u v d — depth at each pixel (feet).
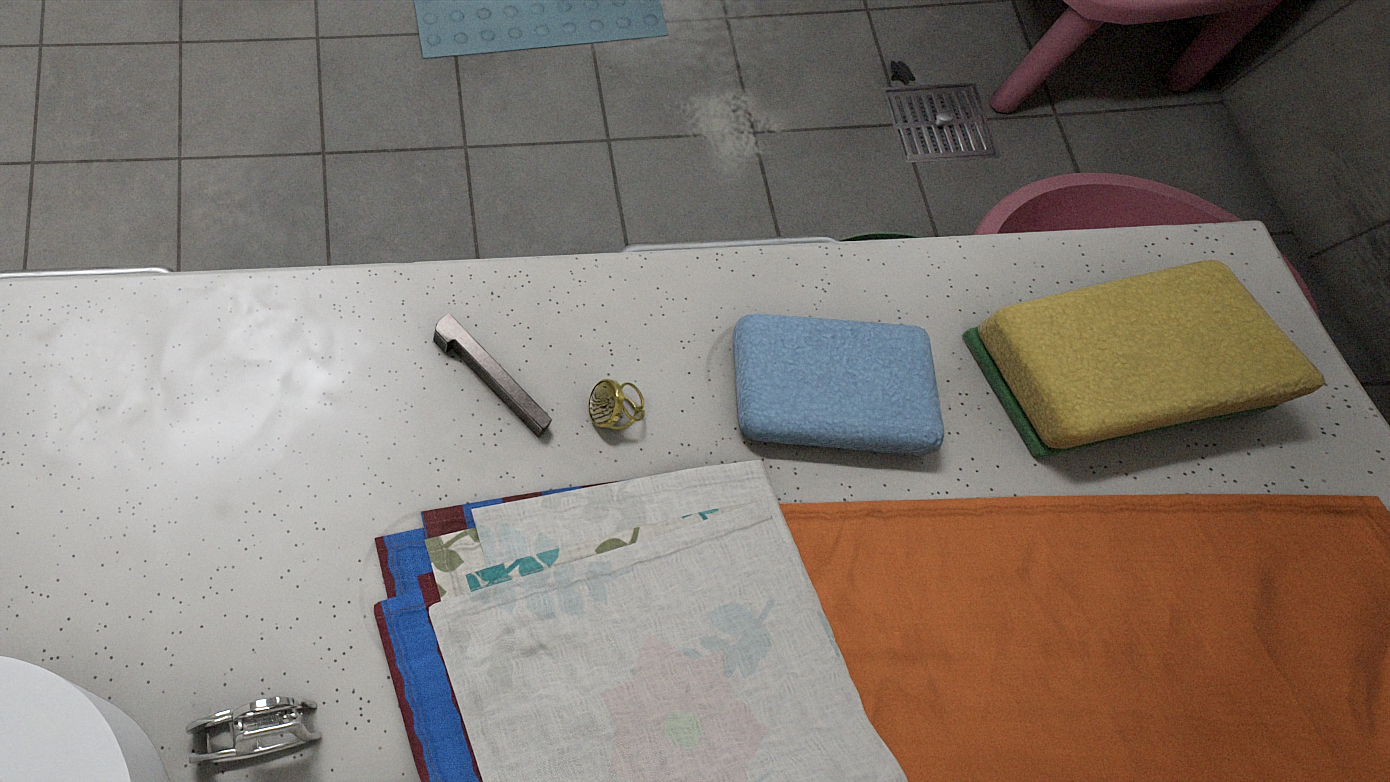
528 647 1.605
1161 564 1.697
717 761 1.541
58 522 1.710
